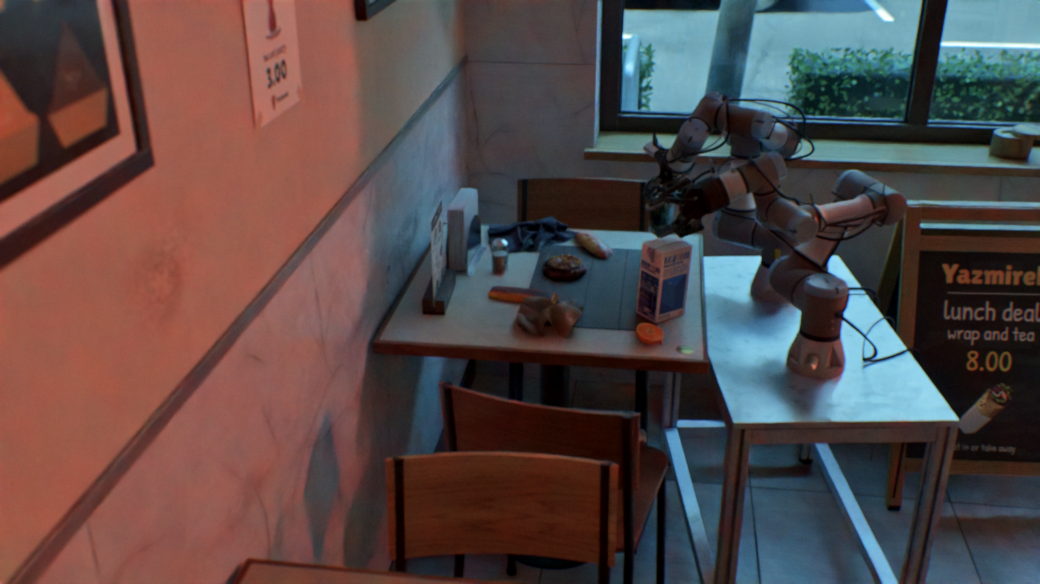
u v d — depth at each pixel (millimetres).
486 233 2806
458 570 2209
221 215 1462
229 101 1467
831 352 2246
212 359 1440
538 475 1763
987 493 2986
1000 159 3109
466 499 1783
